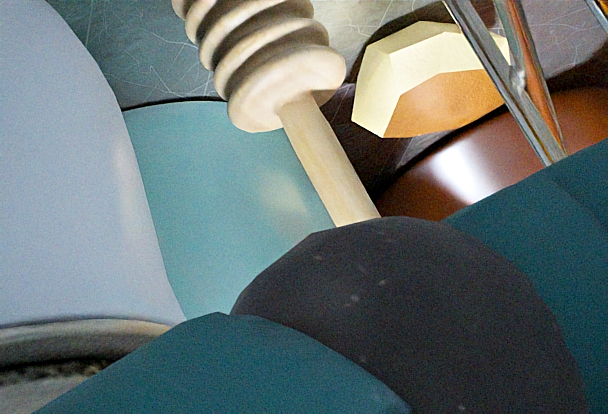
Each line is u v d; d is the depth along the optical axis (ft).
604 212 0.218
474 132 1.071
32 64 0.467
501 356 0.195
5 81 0.451
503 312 0.198
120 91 0.787
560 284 0.208
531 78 0.547
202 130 0.817
